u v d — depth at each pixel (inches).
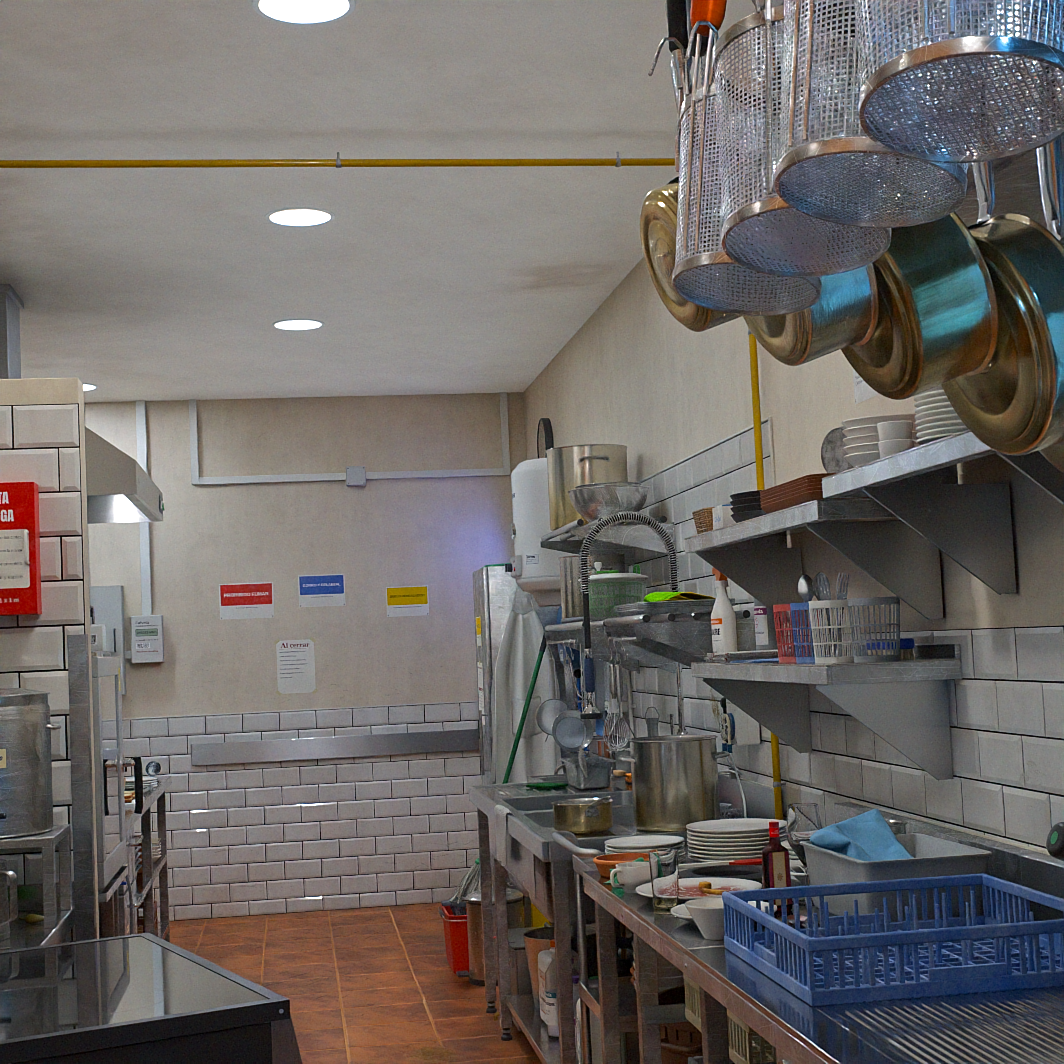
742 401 195.53
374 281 253.88
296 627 361.95
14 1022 94.12
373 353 315.54
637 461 254.97
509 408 372.24
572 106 175.04
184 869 354.63
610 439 275.43
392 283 255.85
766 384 185.59
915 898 114.17
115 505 272.99
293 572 362.70
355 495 365.86
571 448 246.93
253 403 364.05
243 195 203.10
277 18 146.54
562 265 248.94
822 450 138.18
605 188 207.49
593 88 169.63
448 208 213.53
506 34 153.47
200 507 360.79
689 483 221.45
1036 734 120.80
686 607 191.44
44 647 148.10
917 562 136.84
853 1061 83.50
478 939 271.87
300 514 363.81
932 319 55.92
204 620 359.20
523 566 271.08
